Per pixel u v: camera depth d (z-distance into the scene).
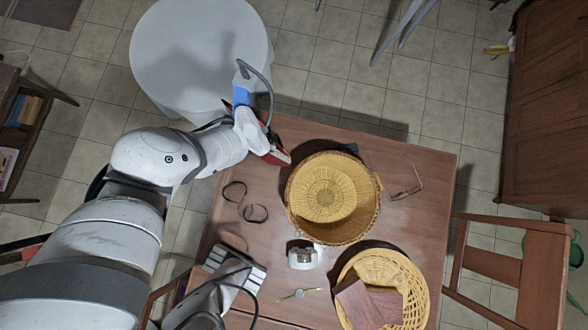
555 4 1.379
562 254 0.600
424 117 1.610
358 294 0.604
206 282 0.450
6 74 1.186
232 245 0.732
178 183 0.229
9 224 1.468
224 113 1.549
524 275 0.666
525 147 1.354
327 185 0.762
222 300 0.471
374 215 0.620
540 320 0.603
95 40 1.686
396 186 0.767
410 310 0.683
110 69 1.649
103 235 0.134
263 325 0.695
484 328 1.392
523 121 1.406
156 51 1.387
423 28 1.726
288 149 0.785
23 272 0.111
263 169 0.773
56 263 0.113
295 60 1.673
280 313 0.700
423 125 1.600
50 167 1.530
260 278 0.680
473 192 1.527
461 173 1.547
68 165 1.533
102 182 0.177
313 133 0.795
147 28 1.411
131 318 0.128
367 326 0.593
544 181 1.208
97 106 1.603
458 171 1.549
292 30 1.713
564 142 1.159
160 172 0.196
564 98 1.207
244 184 0.750
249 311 0.701
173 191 0.231
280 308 0.703
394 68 1.670
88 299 0.109
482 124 1.605
